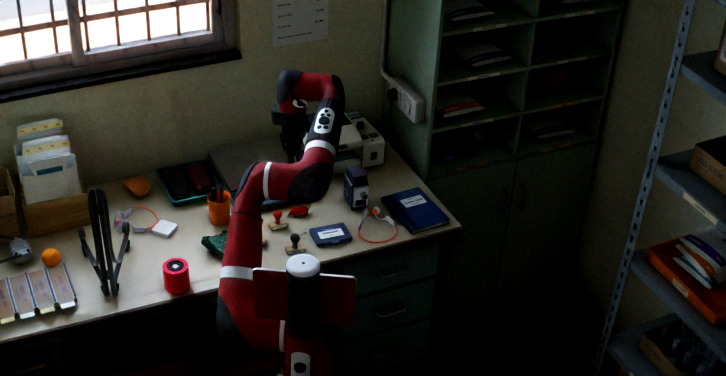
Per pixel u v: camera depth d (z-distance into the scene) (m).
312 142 2.701
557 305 4.152
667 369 3.139
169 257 3.017
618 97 3.672
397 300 3.330
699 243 2.953
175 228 3.124
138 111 3.269
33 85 3.071
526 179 3.717
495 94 3.626
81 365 3.387
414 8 3.283
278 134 3.580
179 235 3.111
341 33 3.450
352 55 3.525
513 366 3.838
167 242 3.078
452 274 3.839
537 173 3.725
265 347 2.507
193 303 2.890
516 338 3.973
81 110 3.170
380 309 3.318
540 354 3.900
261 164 2.645
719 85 2.552
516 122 3.570
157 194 3.289
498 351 3.905
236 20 3.272
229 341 2.505
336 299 2.386
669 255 3.088
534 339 3.972
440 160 3.583
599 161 3.878
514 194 3.735
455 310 3.974
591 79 3.714
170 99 3.298
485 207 3.705
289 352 2.444
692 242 2.963
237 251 2.556
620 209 3.815
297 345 2.413
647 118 3.538
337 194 3.340
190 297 2.872
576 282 4.223
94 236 2.734
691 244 2.959
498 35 3.550
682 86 3.320
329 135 2.718
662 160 2.876
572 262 4.141
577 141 3.751
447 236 3.206
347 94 3.614
